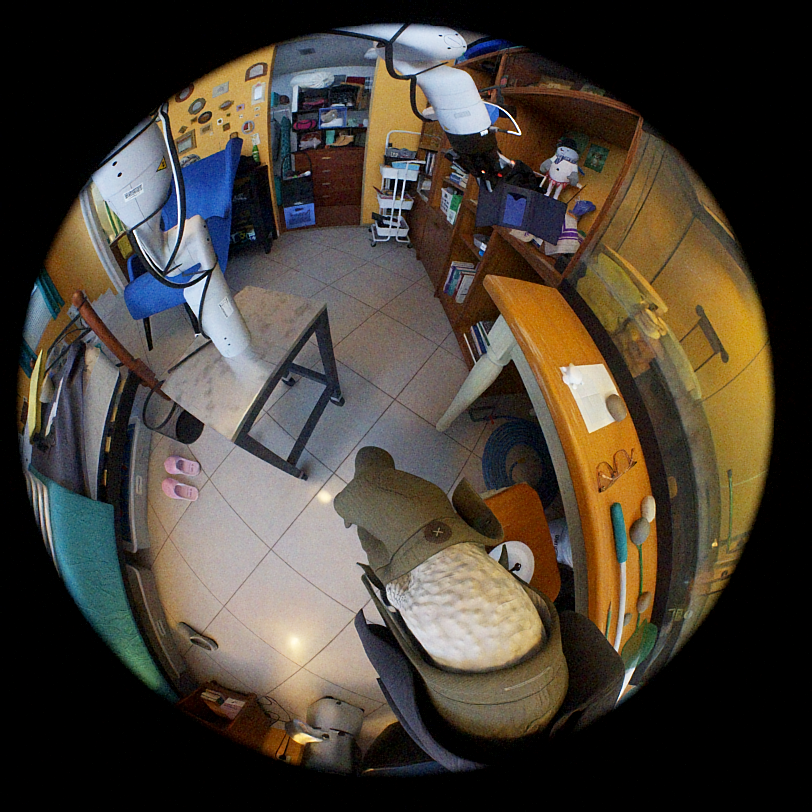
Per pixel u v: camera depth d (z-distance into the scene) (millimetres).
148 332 850
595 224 321
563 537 700
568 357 356
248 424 424
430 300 1512
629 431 302
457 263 1256
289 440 975
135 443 673
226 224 883
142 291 622
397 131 1059
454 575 117
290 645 534
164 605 415
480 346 1186
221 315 358
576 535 302
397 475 284
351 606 683
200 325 333
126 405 581
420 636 93
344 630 621
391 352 1259
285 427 999
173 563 574
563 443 298
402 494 216
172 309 1279
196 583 568
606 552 197
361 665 531
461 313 1197
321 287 1464
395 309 1424
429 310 1460
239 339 438
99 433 394
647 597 117
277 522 806
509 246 811
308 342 1230
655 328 259
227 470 863
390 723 295
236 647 447
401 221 1878
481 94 361
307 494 882
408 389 1165
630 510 228
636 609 127
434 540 153
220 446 905
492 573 111
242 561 692
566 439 292
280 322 515
